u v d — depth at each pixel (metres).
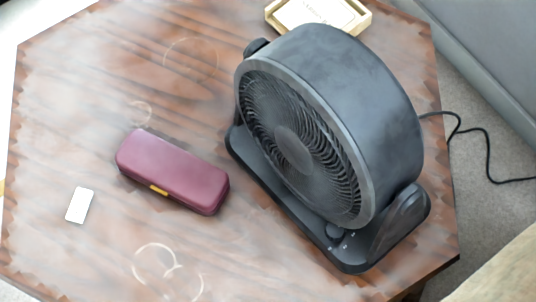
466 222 1.795
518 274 1.156
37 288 1.244
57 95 1.367
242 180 1.302
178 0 1.430
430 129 1.326
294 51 1.073
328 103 1.029
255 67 1.098
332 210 1.160
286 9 1.391
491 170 1.839
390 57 1.377
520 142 1.862
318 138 1.065
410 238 1.259
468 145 1.863
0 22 2.020
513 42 1.699
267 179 1.276
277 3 1.387
